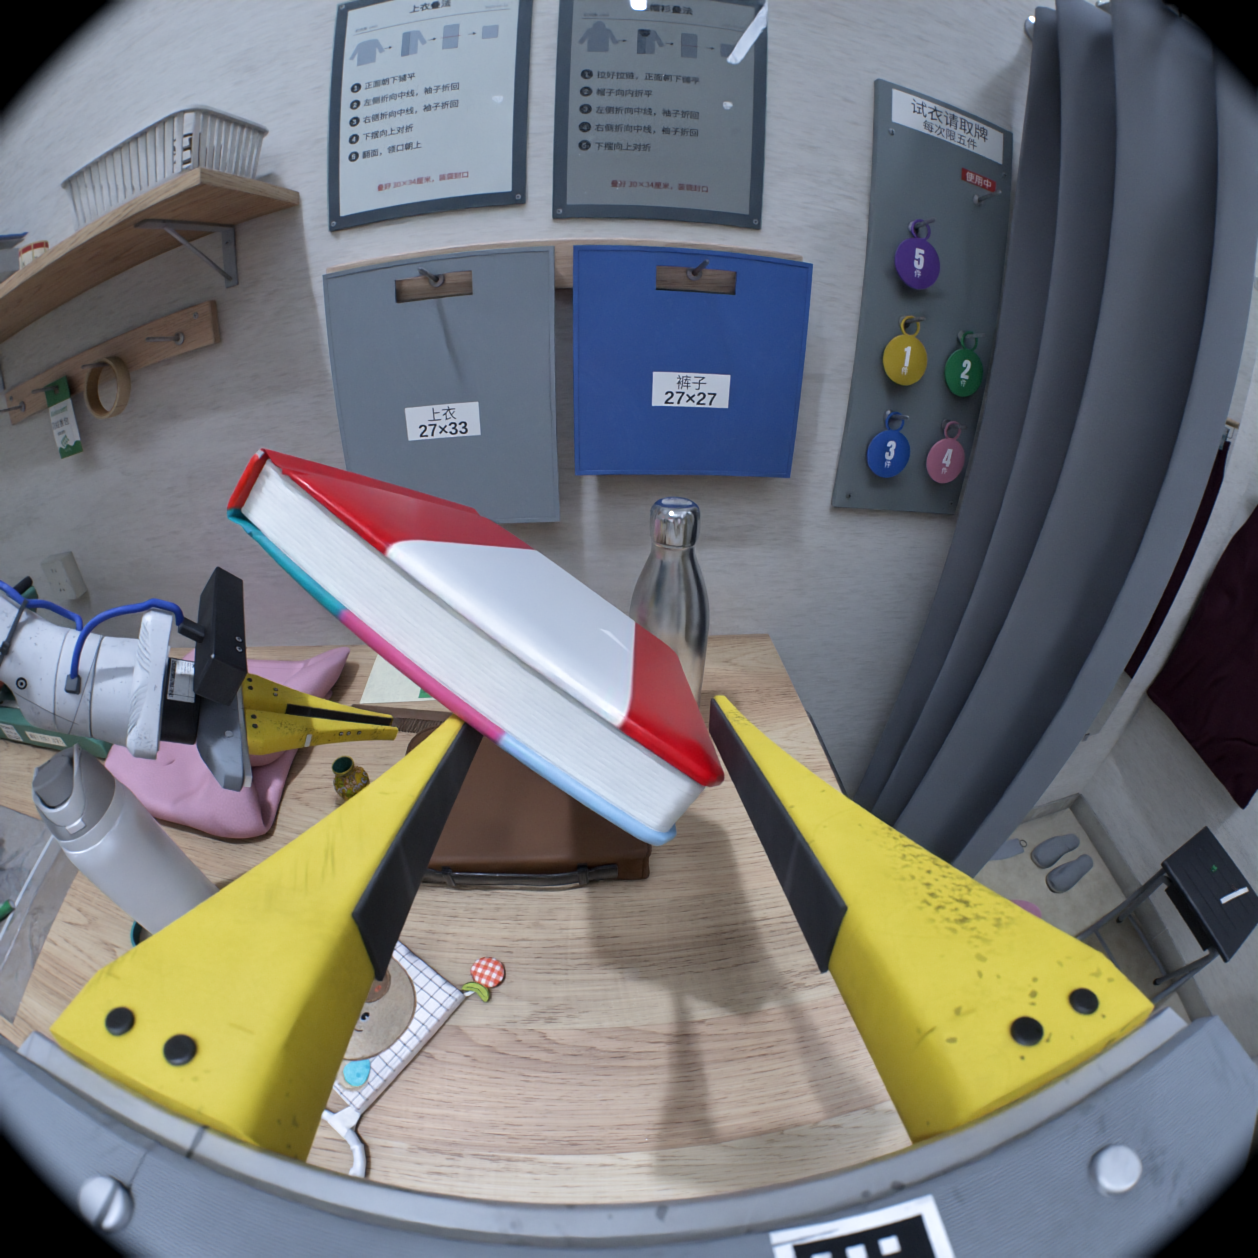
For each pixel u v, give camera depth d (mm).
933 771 707
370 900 64
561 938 409
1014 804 657
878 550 749
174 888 279
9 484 478
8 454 449
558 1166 240
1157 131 186
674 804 136
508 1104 279
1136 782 1120
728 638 801
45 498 517
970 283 508
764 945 405
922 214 459
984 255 484
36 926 262
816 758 597
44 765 205
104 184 212
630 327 517
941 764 695
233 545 639
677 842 501
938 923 57
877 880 69
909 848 76
